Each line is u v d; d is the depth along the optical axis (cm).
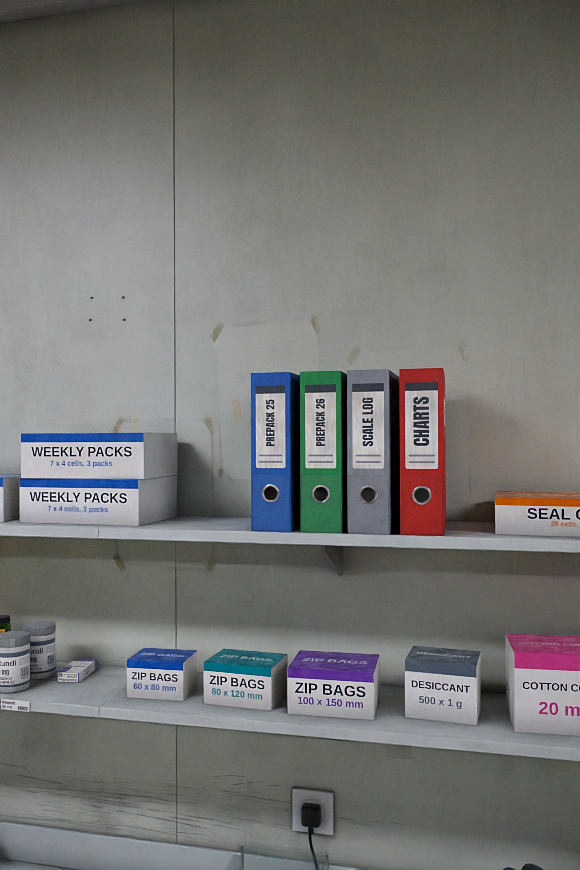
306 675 130.0
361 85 147.9
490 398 142.0
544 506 120.5
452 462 143.7
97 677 151.6
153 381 158.3
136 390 159.2
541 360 139.9
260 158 152.8
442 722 126.7
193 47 156.3
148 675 138.7
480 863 142.4
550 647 124.9
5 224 166.7
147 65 158.7
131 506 137.3
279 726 126.9
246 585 153.4
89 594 161.7
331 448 125.4
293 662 134.1
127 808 159.5
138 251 159.1
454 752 143.5
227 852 153.1
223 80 154.7
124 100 159.9
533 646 125.5
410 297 145.6
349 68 148.5
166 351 157.6
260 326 152.8
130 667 139.4
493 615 141.9
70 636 162.8
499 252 141.7
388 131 146.7
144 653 143.7
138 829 158.9
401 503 122.6
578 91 138.4
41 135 164.6
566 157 138.9
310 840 147.4
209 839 155.2
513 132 141.1
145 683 138.8
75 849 161.1
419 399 121.9
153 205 158.3
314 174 150.1
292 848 151.0
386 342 146.7
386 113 146.8
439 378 121.2
